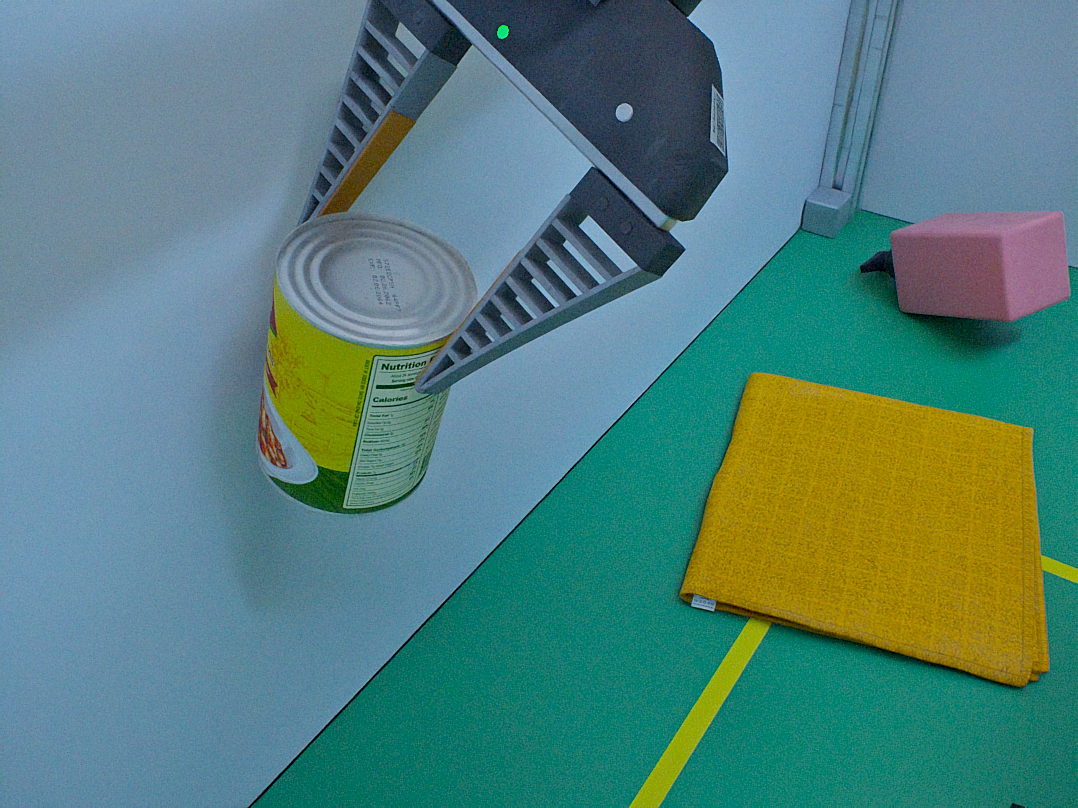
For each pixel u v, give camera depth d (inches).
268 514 19.73
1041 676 25.38
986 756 23.65
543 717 24.49
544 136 23.46
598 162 13.65
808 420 32.23
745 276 39.15
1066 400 33.96
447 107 20.06
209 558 18.72
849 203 42.56
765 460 30.85
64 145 13.46
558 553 28.63
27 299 13.79
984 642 25.53
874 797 22.85
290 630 21.70
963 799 22.81
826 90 39.69
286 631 21.58
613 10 13.10
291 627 21.69
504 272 14.16
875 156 42.72
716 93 13.06
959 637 25.62
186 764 20.25
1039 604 26.63
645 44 12.90
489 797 22.87
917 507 29.32
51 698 16.63
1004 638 25.62
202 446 17.58
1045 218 33.78
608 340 30.41
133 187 14.60
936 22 38.64
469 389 24.54
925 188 42.25
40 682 16.31
